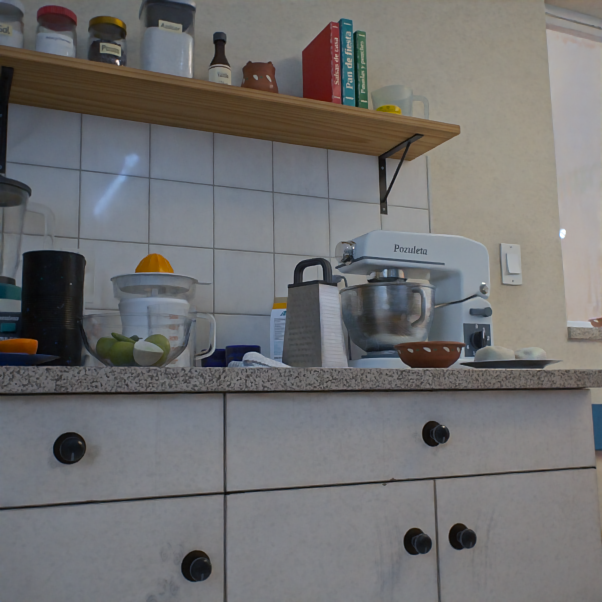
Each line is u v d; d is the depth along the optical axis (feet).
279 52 5.992
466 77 6.800
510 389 4.465
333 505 3.793
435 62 6.669
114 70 4.629
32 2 5.196
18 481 3.182
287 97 5.132
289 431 3.747
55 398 3.293
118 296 5.151
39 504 3.205
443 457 4.117
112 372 3.302
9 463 3.177
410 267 5.236
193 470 3.511
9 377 3.119
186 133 5.536
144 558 3.359
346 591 3.757
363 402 3.951
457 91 6.731
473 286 5.428
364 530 3.848
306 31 6.130
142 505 3.388
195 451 3.528
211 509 3.521
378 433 3.963
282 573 3.626
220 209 5.567
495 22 7.050
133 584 3.323
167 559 3.402
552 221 7.003
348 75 5.482
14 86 4.764
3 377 3.109
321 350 4.562
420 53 6.610
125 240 5.227
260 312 5.588
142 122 5.402
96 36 5.023
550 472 4.423
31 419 3.239
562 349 6.832
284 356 4.760
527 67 7.146
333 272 5.898
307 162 5.944
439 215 6.447
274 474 3.681
